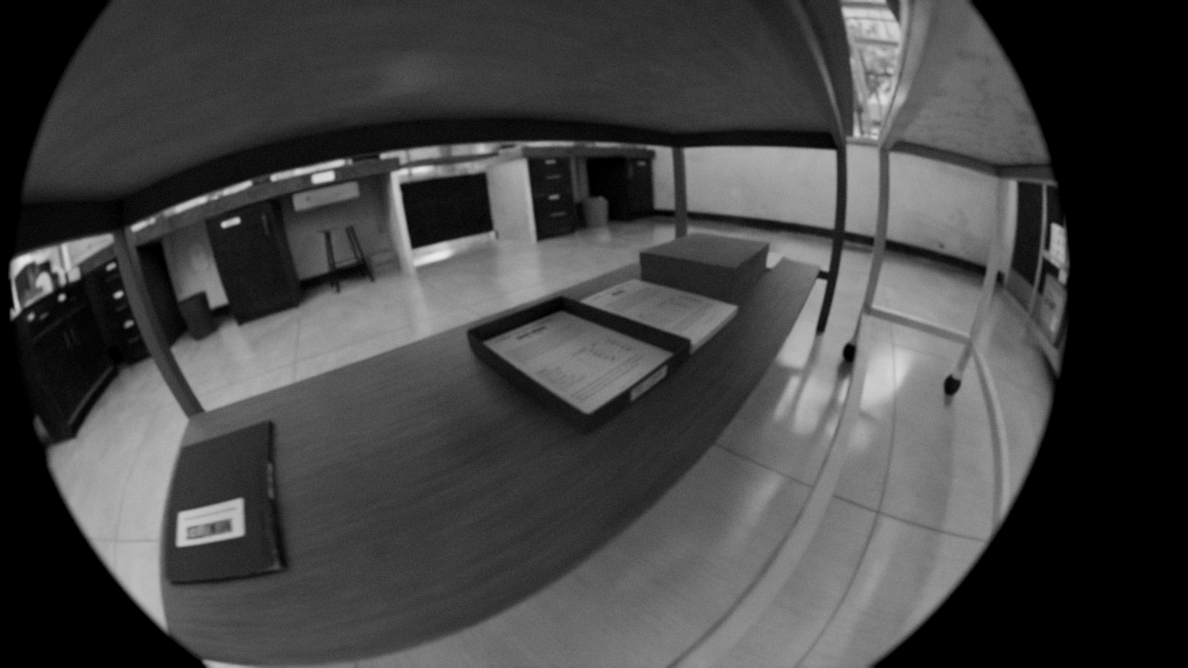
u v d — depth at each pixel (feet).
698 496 1.459
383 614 0.438
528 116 2.267
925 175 3.739
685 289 2.374
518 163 8.113
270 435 1.121
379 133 1.747
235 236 4.373
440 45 0.812
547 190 8.633
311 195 5.201
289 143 1.416
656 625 0.729
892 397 1.542
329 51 0.630
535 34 0.824
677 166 3.821
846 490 1.054
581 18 0.715
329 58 0.674
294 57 0.576
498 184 9.202
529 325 2.158
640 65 1.156
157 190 0.896
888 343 2.214
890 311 1.774
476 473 1.029
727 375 1.396
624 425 1.207
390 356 1.927
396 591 0.530
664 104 1.954
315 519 0.738
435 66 0.994
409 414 1.374
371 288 6.298
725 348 1.625
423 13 0.579
